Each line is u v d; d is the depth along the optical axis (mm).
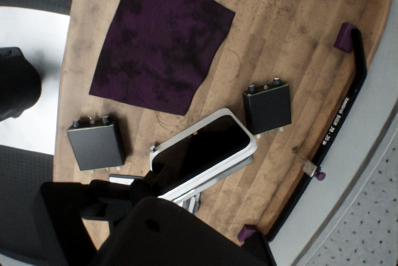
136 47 383
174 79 419
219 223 615
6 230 1535
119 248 53
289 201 499
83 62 380
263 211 629
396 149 322
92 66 386
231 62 430
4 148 1268
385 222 308
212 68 429
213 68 429
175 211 82
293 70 461
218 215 601
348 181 416
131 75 404
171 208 82
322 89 494
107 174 484
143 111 439
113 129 402
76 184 87
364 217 349
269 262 124
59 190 78
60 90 391
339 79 472
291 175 559
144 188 109
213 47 408
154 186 115
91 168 427
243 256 84
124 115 435
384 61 385
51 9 1020
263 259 128
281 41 430
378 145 371
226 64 430
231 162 335
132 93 418
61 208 72
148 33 379
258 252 137
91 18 352
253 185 578
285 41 432
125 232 59
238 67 437
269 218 599
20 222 1525
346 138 445
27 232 1577
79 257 61
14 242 1600
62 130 423
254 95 425
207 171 338
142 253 55
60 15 426
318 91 495
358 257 335
